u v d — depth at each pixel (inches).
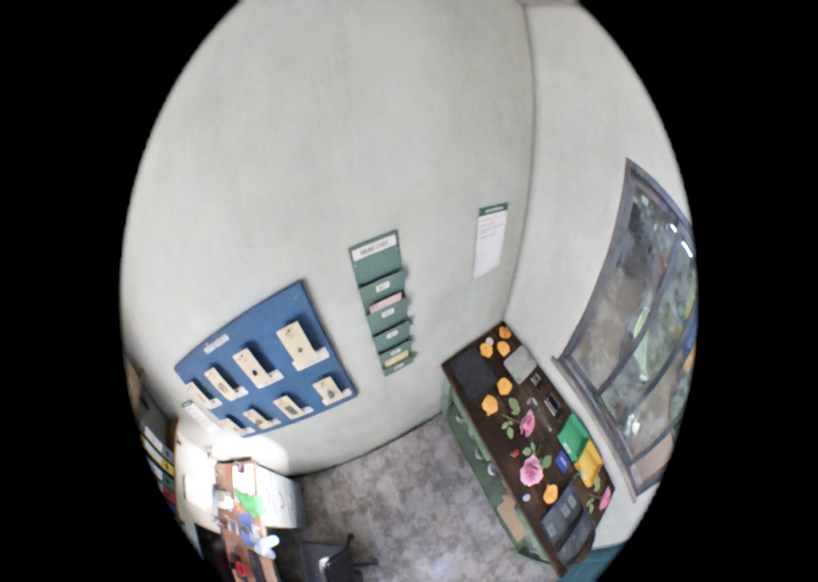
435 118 17.17
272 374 23.04
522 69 15.16
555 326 32.39
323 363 26.90
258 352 20.16
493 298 41.86
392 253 23.96
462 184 23.34
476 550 31.11
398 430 57.31
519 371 38.99
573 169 18.61
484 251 31.87
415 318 32.40
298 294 19.84
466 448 51.48
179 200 6.08
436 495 47.46
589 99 8.92
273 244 16.27
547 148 21.93
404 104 15.14
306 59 8.32
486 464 46.48
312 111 11.81
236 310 16.59
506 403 35.43
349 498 47.59
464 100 16.84
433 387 50.55
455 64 13.71
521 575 17.49
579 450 21.70
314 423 35.26
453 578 25.18
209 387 16.79
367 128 15.19
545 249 30.78
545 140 21.53
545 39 8.47
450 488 48.39
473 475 49.90
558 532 12.40
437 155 19.82
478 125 19.35
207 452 20.56
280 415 28.15
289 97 9.82
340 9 5.93
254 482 25.88
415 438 62.25
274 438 32.07
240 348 18.25
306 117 11.85
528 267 36.84
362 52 10.25
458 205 24.84
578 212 20.73
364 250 21.95
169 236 6.23
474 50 12.77
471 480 48.86
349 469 55.09
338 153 15.30
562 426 27.60
